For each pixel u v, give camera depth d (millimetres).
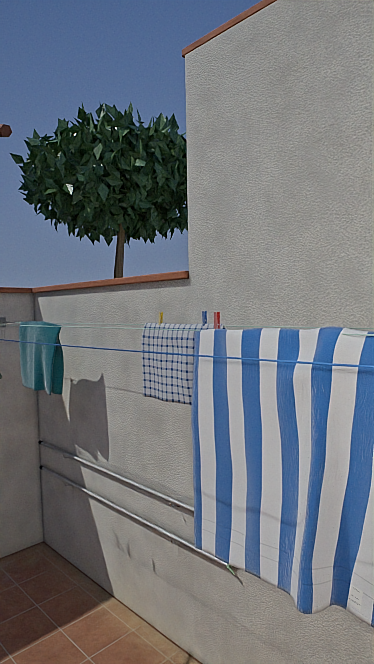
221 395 1284
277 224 1782
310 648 1757
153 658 2262
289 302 1760
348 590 1043
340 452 1027
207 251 2065
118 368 2622
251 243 1880
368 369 968
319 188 1642
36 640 2396
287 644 1837
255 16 1805
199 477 1354
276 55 1743
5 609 2657
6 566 3125
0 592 2824
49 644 2366
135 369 2504
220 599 2109
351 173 1550
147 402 2440
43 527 3466
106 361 2710
